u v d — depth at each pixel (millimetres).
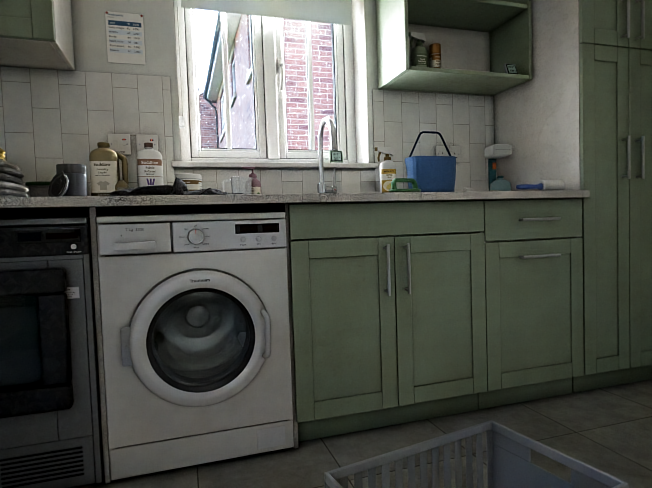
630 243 2078
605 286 2050
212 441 1547
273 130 2315
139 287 1460
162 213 2024
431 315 1789
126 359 1428
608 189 2037
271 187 2158
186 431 1518
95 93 1922
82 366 1418
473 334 1843
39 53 1707
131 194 1543
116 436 1454
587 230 2001
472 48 2455
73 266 1402
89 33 1915
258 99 2307
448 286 1808
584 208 1992
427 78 2159
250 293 1527
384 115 2319
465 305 1834
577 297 1997
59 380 1360
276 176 2163
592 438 1658
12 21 1555
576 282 1992
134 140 1973
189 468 1544
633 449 1572
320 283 1648
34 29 1575
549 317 1962
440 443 1171
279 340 1603
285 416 1619
